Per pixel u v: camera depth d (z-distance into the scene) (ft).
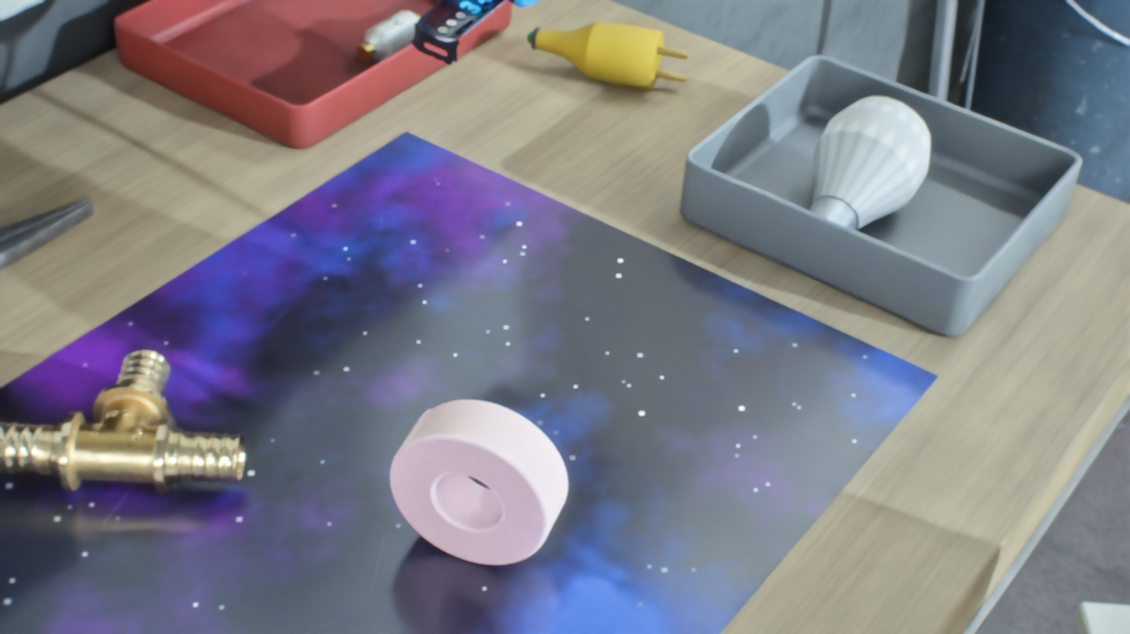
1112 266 2.936
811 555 2.335
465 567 2.267
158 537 2.270
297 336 2.623
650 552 2.313
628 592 2.253
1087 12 6.900
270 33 3.337
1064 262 2.935
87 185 2.906
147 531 2.277
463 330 2.664
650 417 2.533
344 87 3.042
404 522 2.325
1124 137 7.310
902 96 3.123
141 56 3.152
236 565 2.240
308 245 2.811
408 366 2.586
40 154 2.970
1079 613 2.509
